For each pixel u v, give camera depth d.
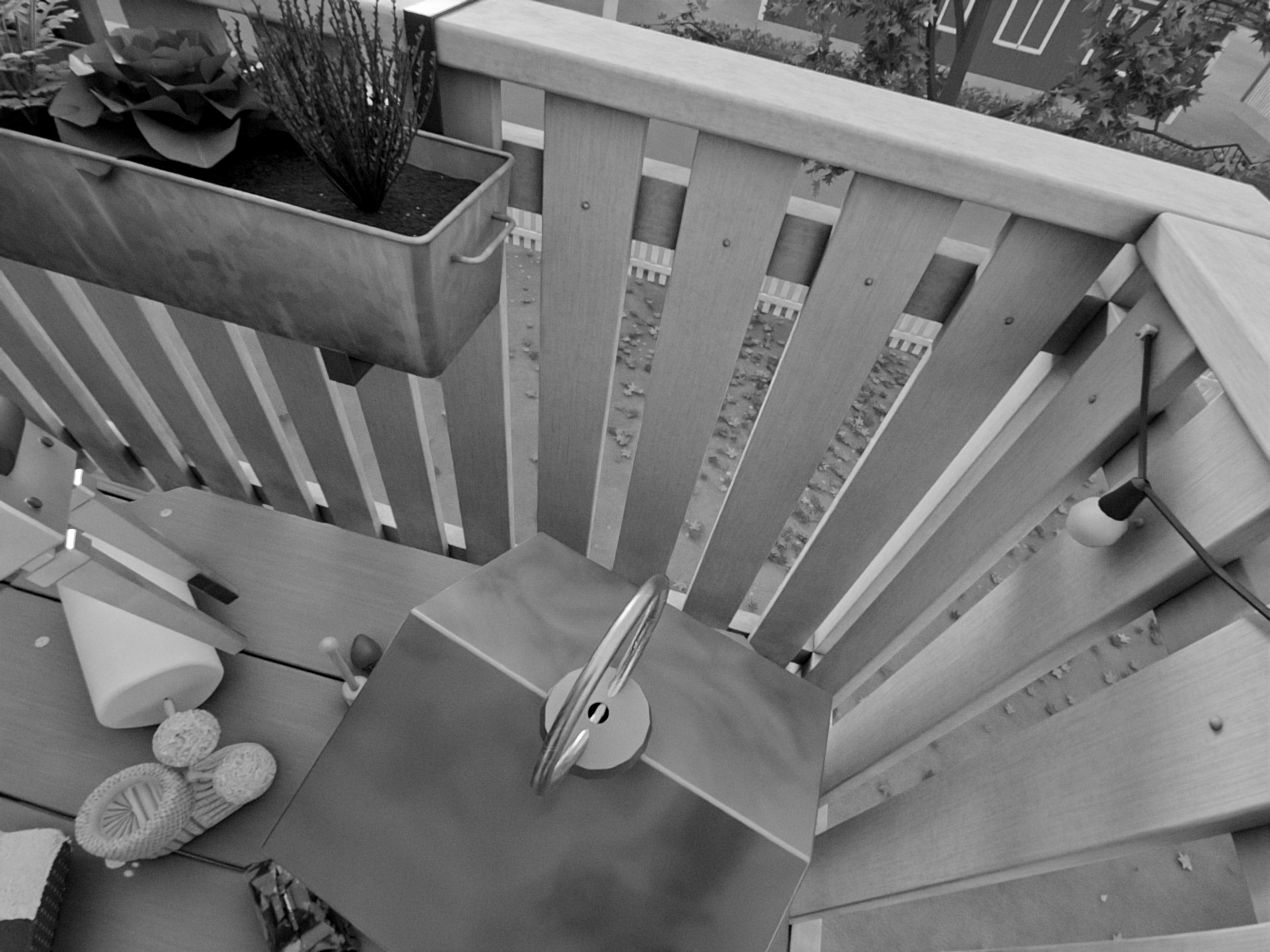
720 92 0.487
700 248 0.608
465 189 0.552
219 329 0.870
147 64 0.441
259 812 0.435
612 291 0.669
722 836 0.215
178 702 0.452
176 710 0.457
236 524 0.583
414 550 0.596
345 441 1.000
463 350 0.786
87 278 0.559
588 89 0.505
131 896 0.393
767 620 1.091
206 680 0.459
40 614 0.500
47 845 0.371
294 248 0.465
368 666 0.504
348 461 1.040
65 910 0.382
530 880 0.217
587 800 0.222
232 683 0.489
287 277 0.491
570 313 0.704
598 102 0.512
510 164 0.532
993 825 0.483
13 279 0.900
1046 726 0.458
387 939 0.216
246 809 0.435
